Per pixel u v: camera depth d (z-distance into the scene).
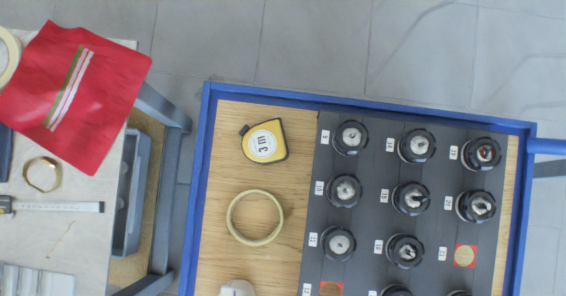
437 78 1.968
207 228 1.144
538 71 1.969
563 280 1.928
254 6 1.983
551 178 1.570
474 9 1.982
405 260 1.002
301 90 1.966
